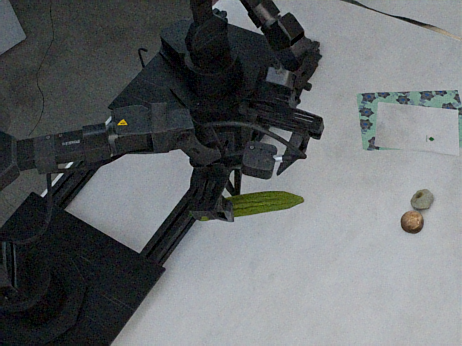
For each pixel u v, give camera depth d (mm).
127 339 1116
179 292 1163
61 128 2510
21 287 1020
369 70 1445
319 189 1264
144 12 2895
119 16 2901
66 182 1307
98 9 2957
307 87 1053
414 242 1167
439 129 1316
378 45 1492
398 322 1076
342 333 1078
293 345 1076
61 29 2901
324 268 1158
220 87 1347
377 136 1323
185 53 1362
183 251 1214
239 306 1132
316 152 1320
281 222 1228
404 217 1164
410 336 1058
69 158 804
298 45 1036
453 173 1248
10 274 983
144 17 2872
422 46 1476
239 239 1216
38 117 2564
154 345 1104
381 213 1213
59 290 1099
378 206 1224
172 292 1164
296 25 1033
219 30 1308
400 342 1054
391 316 1085
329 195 1252
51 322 1092
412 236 1175
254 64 1420
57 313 1098
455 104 1355
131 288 1127
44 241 1209
